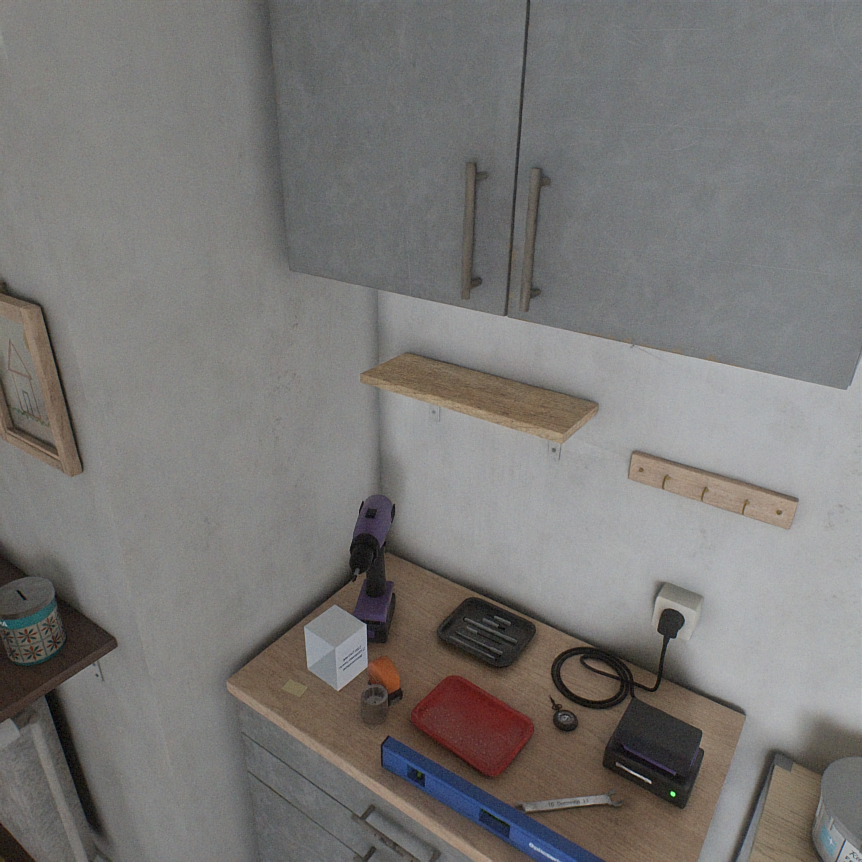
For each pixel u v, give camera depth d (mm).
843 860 951
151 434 977
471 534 1410
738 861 1263
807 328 678
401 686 1214
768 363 710
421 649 1295
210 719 1255
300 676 1230
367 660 1267
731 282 702
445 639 1294
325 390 1268
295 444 1240
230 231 993
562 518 1261
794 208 646
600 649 1296
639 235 738
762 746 1194
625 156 717
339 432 1338
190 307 972
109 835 1623
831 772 1001
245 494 1169
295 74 921
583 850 909
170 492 1034
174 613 1109
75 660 1079
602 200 747
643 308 765
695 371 1020
